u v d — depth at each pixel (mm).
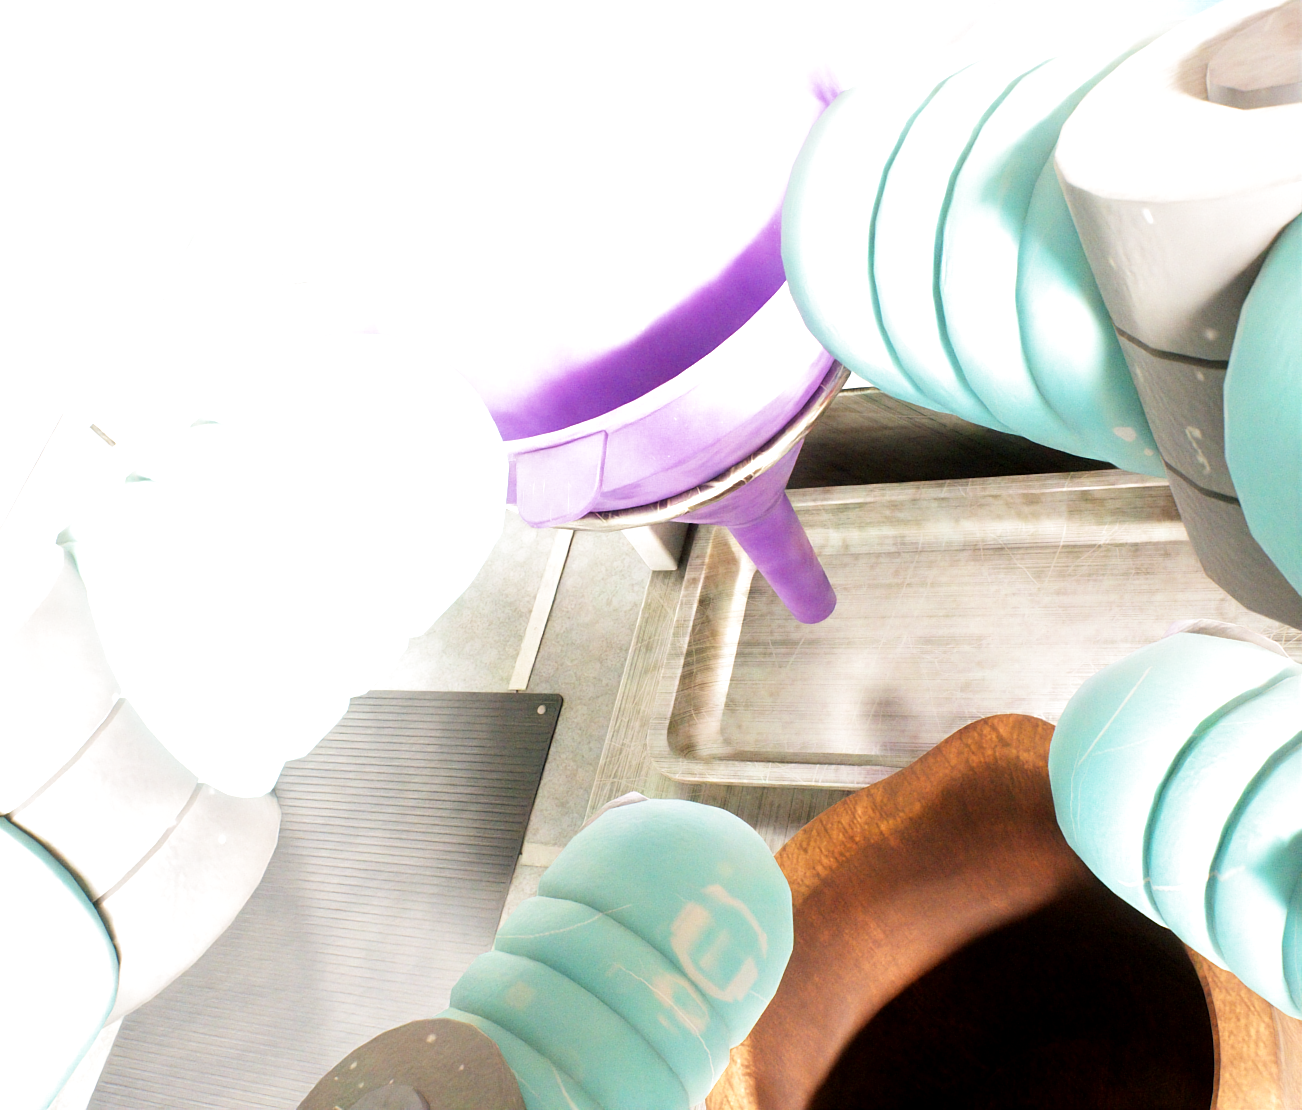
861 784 467
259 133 366
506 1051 79
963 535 524
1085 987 386
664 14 375
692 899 84
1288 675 75
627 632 1814
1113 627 480
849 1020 337
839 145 58
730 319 420
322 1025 1672
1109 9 336
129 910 59
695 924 83
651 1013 81
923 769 286
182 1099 1696
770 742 512
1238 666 76
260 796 66
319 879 1795
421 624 71
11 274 3083
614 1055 79
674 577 578
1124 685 78
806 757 501
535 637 1872
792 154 380
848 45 384
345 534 65
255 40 366
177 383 2567
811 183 59
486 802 1752
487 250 411
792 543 444
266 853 64
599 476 291
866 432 530
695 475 331
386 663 69
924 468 541
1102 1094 396
